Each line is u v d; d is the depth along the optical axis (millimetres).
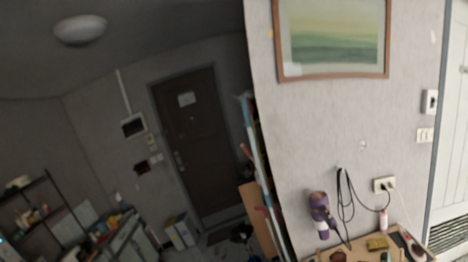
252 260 1771
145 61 984
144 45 776
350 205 1044
